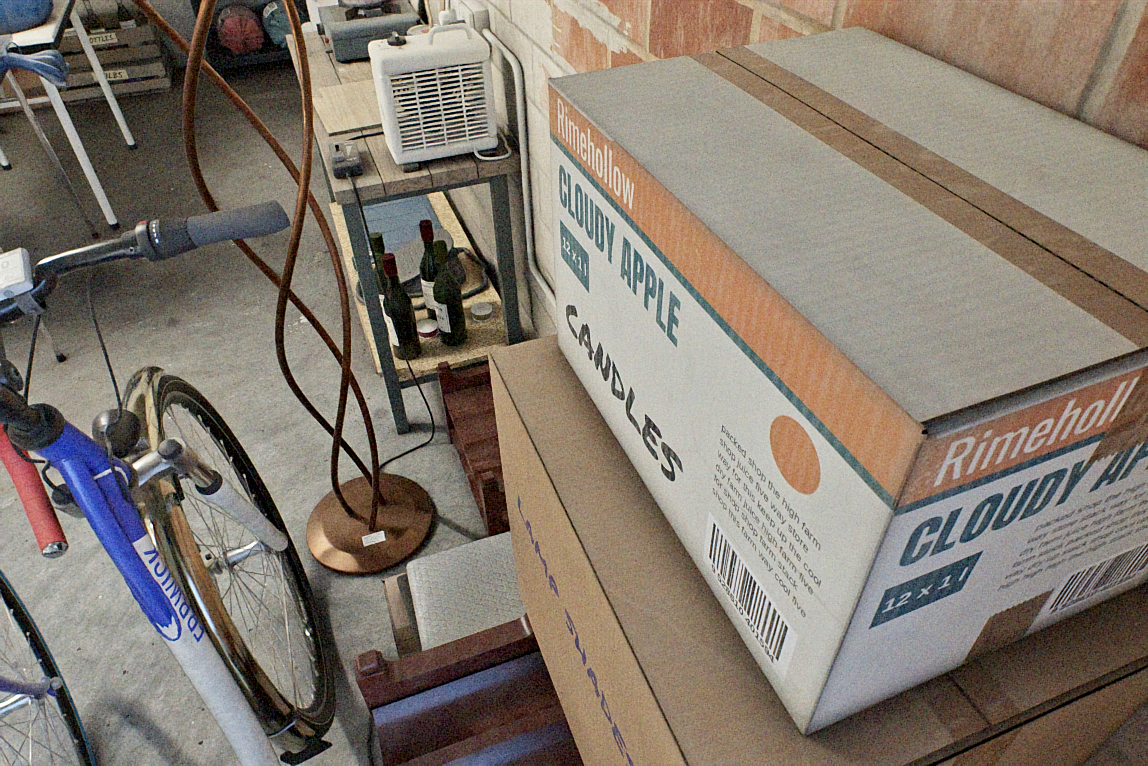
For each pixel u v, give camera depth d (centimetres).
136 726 149.9
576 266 59.1
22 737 148.9
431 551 179.5
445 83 160.3
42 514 94.5
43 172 337.6
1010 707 44.3
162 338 244.3
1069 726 48.6
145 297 262.0
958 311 32.4
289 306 255.8
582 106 50.1
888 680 42.6
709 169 42.7
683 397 45.9
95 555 181.1
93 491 85.7
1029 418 29.4
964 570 36.6
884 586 34.2
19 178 333.7
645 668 46.8
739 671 46.4
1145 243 35.9
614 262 51.2
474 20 167.7
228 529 185.9
